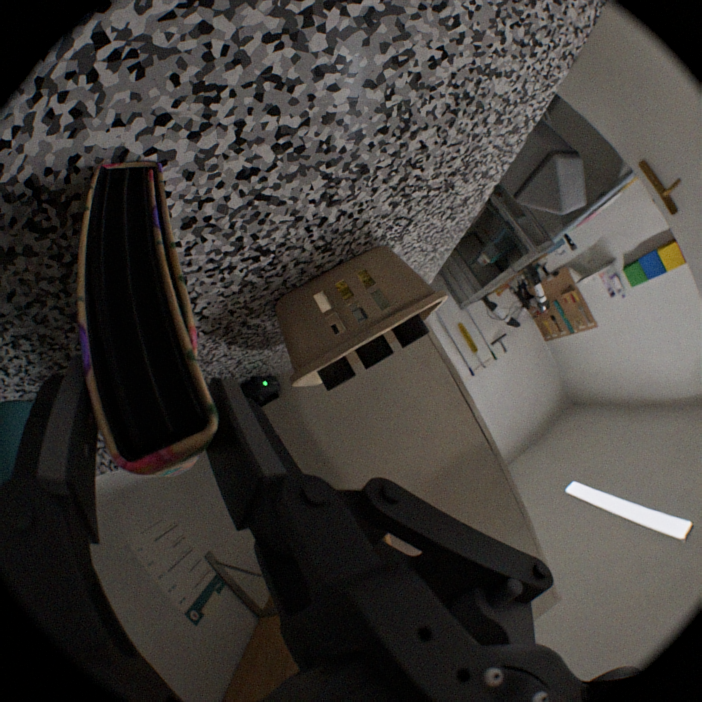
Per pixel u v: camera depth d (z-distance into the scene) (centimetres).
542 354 259.3
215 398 6.0
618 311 144.6
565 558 89.1
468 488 53.1
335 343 20.7
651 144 26.9
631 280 116.1
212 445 5.8
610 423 166.9
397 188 16.0
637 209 87.0
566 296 197.0
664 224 70.8
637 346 134.6
